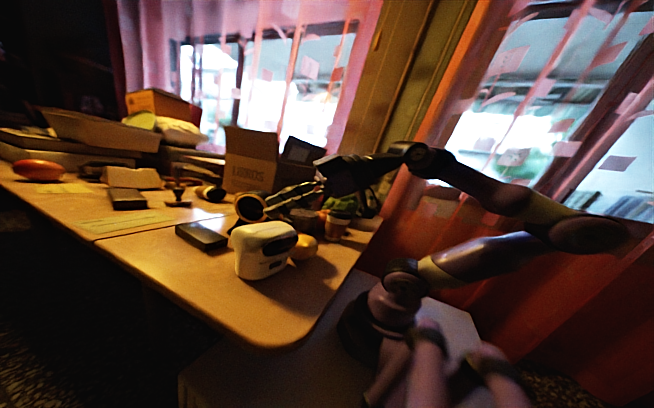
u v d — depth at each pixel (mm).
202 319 218
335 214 444
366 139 1082
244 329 200
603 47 592
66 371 569
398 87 941
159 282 243
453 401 151
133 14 1365
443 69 872
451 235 936
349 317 373
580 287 697
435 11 834
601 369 772
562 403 745
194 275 266
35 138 593
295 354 318
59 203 409
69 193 474
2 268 889
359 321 335
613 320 746
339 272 344
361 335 339
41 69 1477
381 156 236
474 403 294
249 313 220
